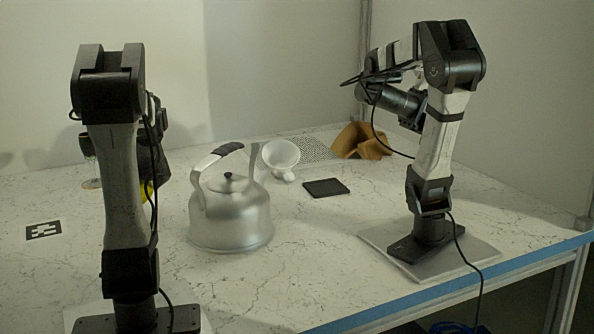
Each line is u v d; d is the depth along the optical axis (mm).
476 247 1056
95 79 699
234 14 1598
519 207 1248
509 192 1329
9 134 1419
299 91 1794
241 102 1707
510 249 1067
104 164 728
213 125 1688
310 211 1233
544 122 1239
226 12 1584
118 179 736
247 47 1653
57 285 955
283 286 948
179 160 1555
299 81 1781
